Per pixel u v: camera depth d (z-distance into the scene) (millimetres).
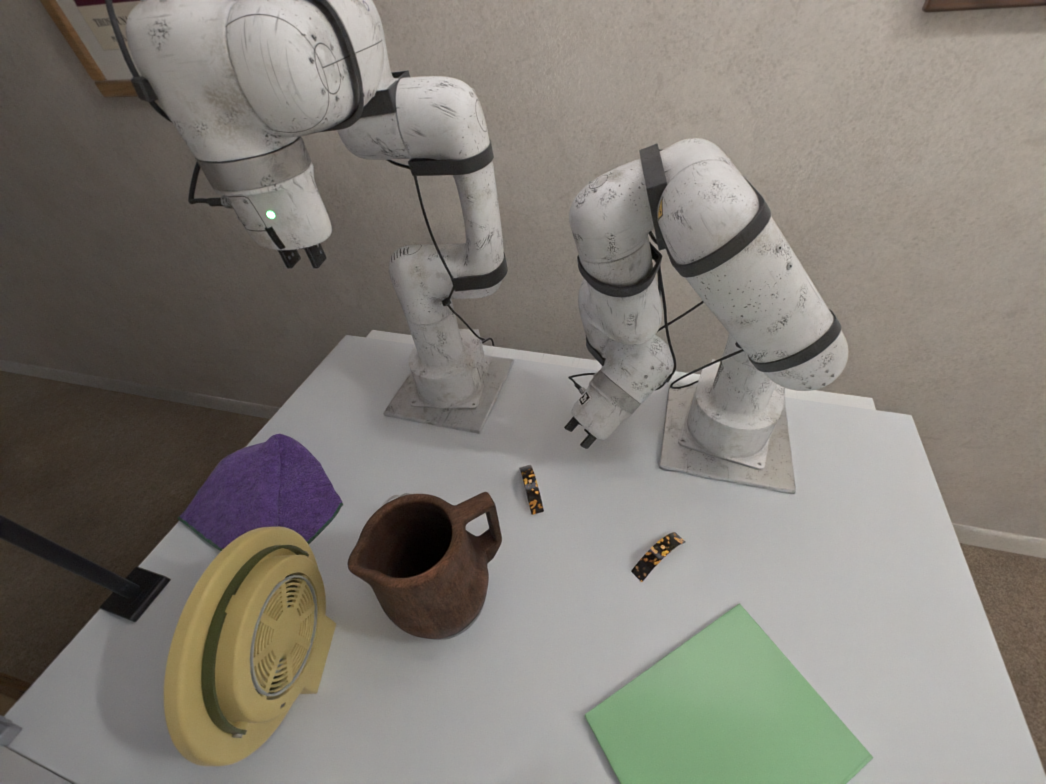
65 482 1857
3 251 1631
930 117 701
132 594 599
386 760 468
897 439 694
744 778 429
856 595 544
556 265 1069
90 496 1796
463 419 781
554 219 986
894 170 762
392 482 712
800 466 674
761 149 790
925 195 776
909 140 728
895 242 842
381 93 466
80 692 536
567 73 783
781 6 655
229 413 2068
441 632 490
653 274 484
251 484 682
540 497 654
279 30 266
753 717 461
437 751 470
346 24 315
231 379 1877
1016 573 1327
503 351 921
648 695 481
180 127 300
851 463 671
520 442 748
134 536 1651
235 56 266
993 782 421
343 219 1134
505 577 592
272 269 1333
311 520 668
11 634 1434
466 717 489
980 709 459
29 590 1535
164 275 1488
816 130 750
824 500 633
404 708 499
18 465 1944
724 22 683
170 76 276
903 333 967
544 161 902
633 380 589
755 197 352
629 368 589
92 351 2022
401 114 480
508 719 485
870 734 452
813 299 391
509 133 881
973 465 1179
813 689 474
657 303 523
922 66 662
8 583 1559
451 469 721
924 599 535
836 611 533
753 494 648
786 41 681
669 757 444
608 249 456
